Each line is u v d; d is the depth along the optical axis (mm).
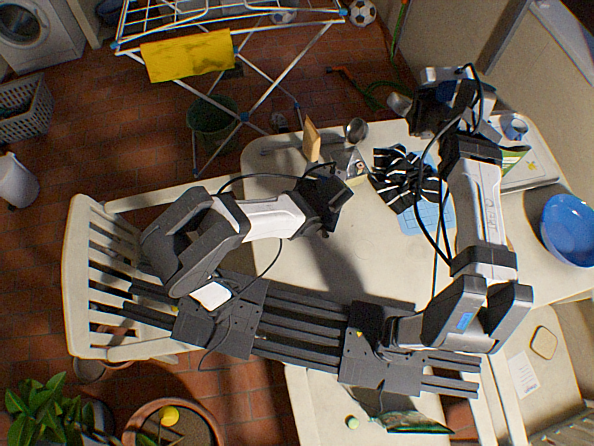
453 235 916
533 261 884
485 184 415
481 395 816
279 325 782
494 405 998
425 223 927
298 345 796
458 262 389
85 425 624
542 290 849
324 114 2033
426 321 423
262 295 798
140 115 2030
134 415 1073
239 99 2079
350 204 951
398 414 875
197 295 542
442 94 542
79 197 922
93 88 2144
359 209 945
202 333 759
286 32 2367
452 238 912
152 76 1094
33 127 1943
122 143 1940
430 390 715
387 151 1025
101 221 1016
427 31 1806
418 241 908
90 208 986
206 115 1849
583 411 966
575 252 881
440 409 999
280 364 1455
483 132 467
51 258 1636
